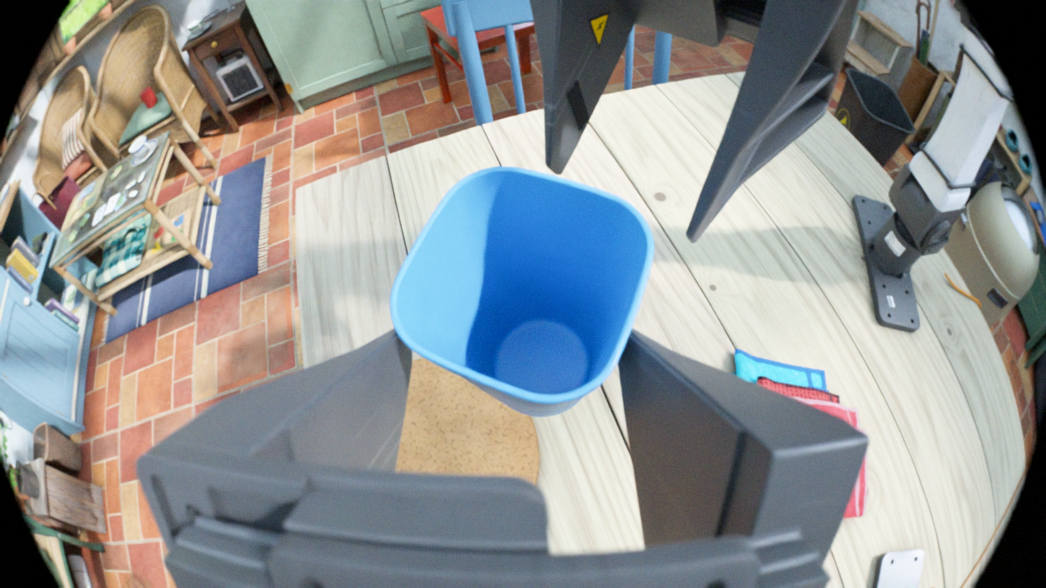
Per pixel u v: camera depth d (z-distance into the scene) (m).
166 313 1.418
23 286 0.974
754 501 0.055
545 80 0.144
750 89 0.100
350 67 1.839
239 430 0.056
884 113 1.312
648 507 0.096
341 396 0.079
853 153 0.529
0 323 0.755
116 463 1.119
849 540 0.295
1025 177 0.826
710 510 0.066
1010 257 0.595
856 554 0.286
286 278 1.442
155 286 1.492
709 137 0.552
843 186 0.497
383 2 1.615
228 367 1.285
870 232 0.444
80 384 1.258
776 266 0.444
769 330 0.408
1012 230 0.576
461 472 0.357
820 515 0.054
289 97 2.065
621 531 0.332
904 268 0.393
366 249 0.499
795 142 0.543
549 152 0.163
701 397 0.074
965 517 0.264
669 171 0.523
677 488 0.081
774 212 0.481
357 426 0.086
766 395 0.071
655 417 0.095
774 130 0.135
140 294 1.482
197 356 1.315
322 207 0.542
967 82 0.191
